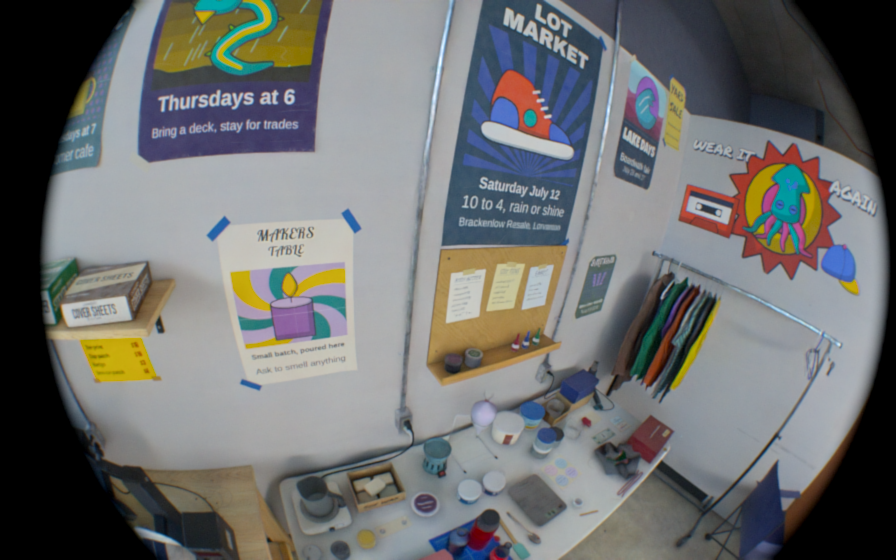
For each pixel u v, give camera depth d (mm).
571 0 842
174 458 644
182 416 644
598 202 1325
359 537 746
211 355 666
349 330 890
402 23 632
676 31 1252
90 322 289
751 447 1263
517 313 1268
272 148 601
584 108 1068
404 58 678
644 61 1174
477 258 1041
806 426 930
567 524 914
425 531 853
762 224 1309
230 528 517
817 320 989
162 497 421
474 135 874
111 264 429
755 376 1336
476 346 1208
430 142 789
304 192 684
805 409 971
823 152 858
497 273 1117
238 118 528
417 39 671
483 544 769
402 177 810
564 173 1135
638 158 1395
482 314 1156
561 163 1107
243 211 614
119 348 479
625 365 1738
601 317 1763
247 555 504
